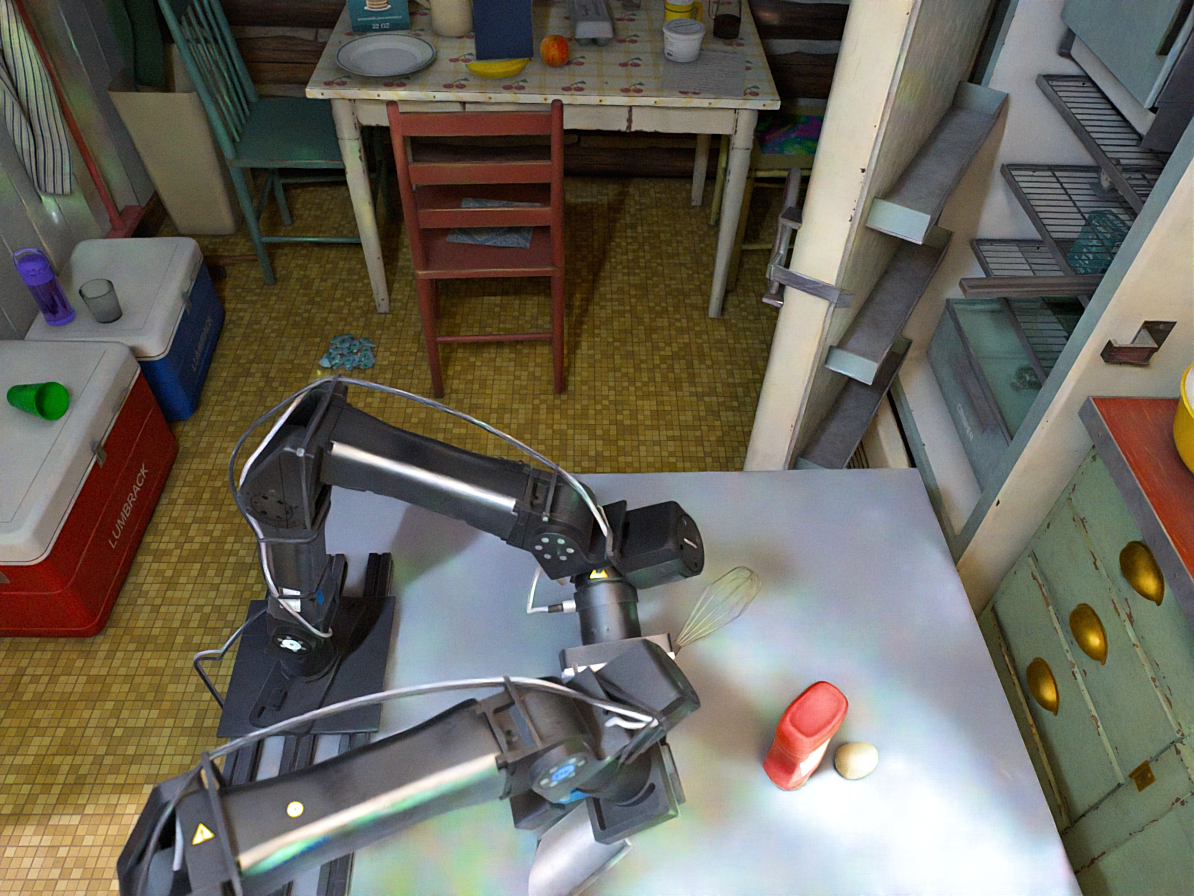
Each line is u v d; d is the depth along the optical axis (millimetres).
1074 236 1905
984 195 1824
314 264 2903
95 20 2600
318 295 2793
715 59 2346
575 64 2295
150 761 1763
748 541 1265
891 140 1275
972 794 1026
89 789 1721
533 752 571
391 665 1112
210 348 2551
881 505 1320
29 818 1679
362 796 535
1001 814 1012
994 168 1778
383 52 2292
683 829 988
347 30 2389
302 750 1002
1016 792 1030
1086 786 1328
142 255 2408
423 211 2029
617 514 794
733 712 1086
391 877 942
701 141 3036
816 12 2882
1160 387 1368
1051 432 1441
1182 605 1059
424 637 1141
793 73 3020
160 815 535
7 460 1790
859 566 1243
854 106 1148
